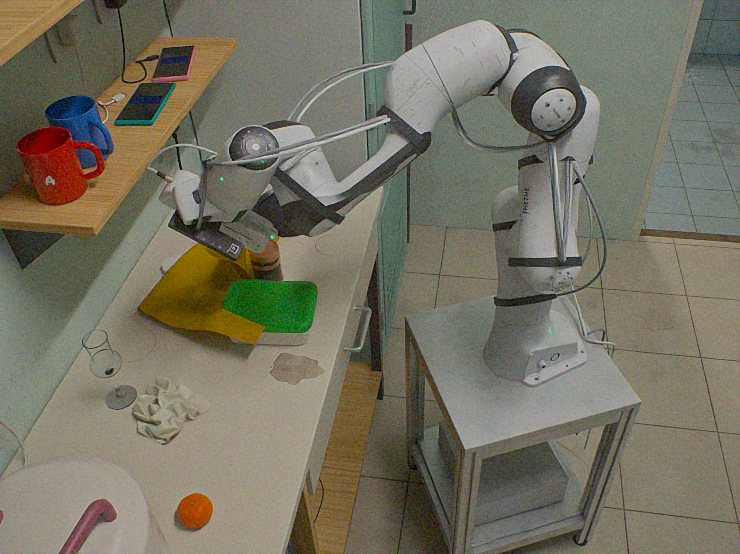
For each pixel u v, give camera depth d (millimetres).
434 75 991
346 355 1457
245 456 1133
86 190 1074
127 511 814
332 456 1893
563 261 1162
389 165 1026
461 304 1643
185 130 1711
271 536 1027
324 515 1763
